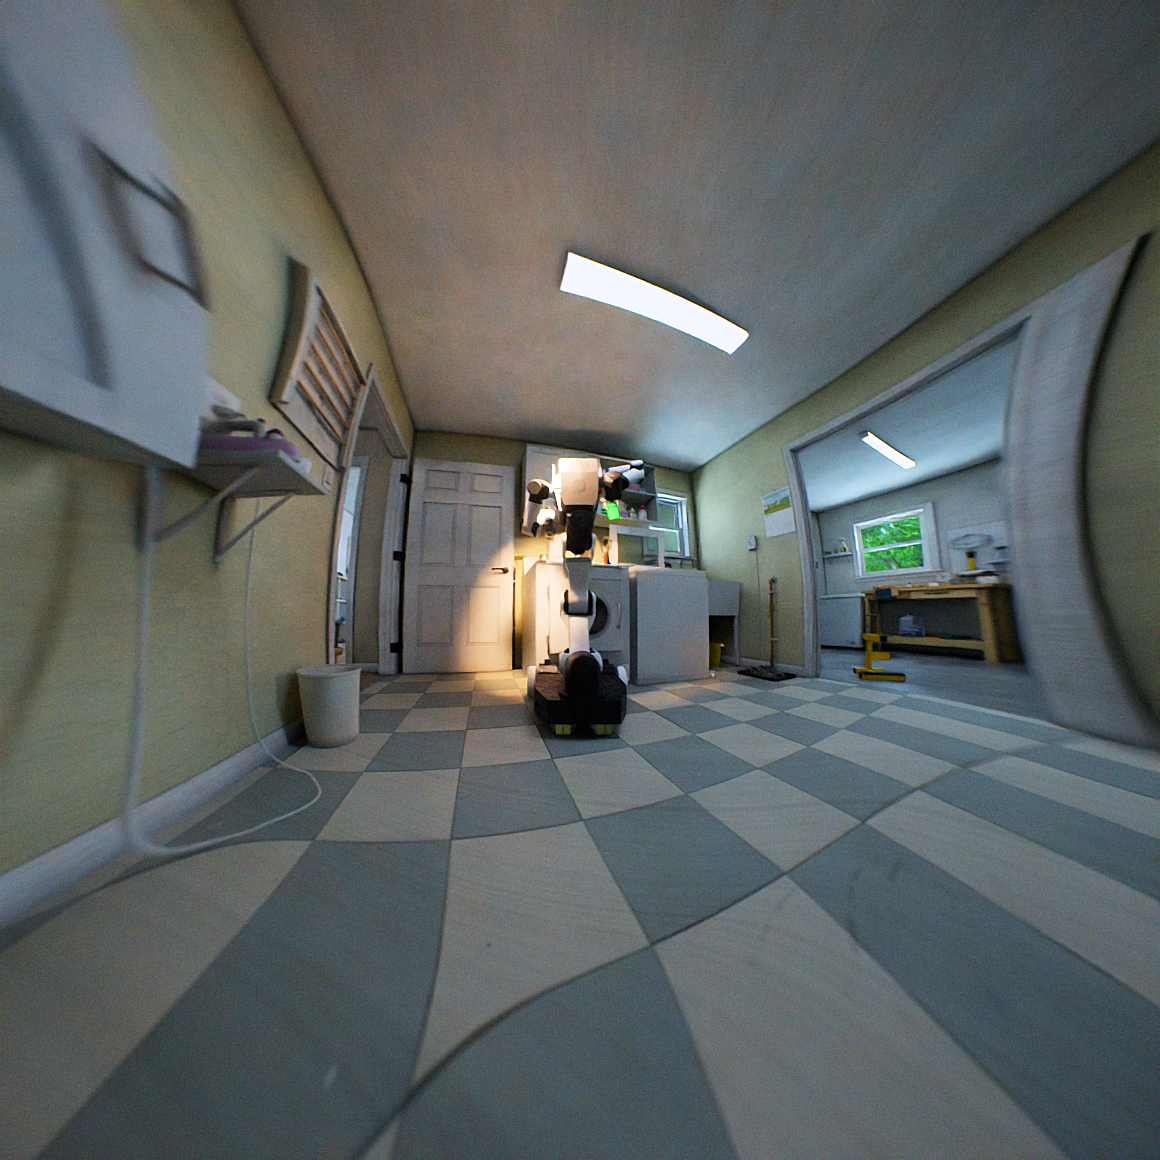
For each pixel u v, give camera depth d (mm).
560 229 811
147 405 317
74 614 329
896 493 2571
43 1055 248
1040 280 932
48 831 338
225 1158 196
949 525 2195
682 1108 191
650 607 1906
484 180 731
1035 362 894
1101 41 765
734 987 232
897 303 1027
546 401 2002
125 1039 240
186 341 355
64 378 279
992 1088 226
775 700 1333
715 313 1098
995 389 1450
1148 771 657
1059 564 821
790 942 263
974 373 1343
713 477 2709
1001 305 962
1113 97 823
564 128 678
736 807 555
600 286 997
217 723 512
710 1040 210
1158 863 430
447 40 634
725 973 240
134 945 286
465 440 2400
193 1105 210
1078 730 817
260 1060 215
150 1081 222
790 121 707
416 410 2021
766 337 1177
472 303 1125
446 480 2226
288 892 311
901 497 2526
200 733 466
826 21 655
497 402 2001
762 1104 197
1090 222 914
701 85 663
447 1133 186
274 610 779
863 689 1299
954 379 1355
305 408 779
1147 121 868
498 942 276
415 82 660
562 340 1420
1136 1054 263
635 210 772
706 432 2270
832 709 1084
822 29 658
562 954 262
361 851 417
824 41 665
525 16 618
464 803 618
